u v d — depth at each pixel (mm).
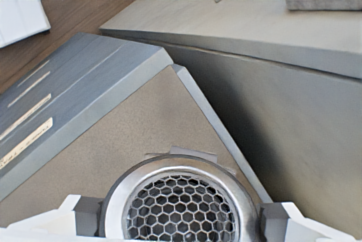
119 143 289
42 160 291
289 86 275
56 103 381
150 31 552
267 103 340
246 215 130
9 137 400
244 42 296
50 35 1122
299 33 241
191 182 140
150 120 293
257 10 334
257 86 333
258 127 416
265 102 343
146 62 300
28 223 108
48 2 1092
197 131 310
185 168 138
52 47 1134
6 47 1082
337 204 354
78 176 284
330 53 201
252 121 421
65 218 119
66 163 278
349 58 188
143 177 133
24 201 273
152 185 136
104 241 88
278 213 127
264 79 308
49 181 276
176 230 121
